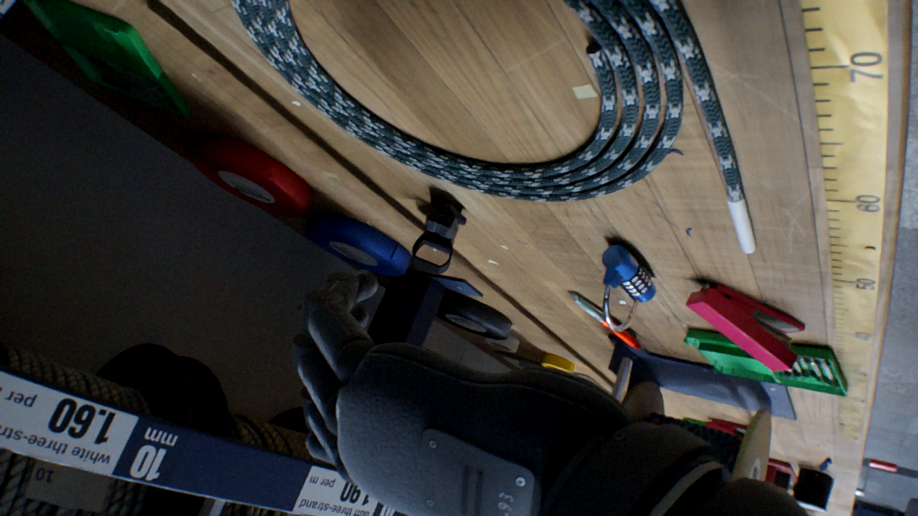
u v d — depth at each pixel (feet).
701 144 0.915
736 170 0.914
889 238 0.927
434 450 0.570
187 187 2.298
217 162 1.847
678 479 0.444
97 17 1.294
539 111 1.010
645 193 1.131
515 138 1.128
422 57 0.994
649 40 0.719
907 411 10.451
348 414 0.635
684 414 3.283
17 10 1.472
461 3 0.828
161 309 2.263
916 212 5.083
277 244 2.657
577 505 0.458
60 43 1.509
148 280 2.211
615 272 1.360
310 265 2.813
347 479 0.697
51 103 1.866
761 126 0.815
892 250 0.957
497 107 1.050
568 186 1.186
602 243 1.444
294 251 2.733
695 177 1.009
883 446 13.690
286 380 2.771
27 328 1.877
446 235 1.539
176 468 1.125
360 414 0.621
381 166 1.538
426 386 0.586
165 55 1.397
